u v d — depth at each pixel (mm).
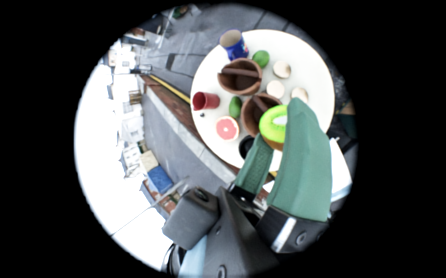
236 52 151
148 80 2145
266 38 104
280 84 160
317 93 104
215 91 318
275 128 58
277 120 61
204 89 342
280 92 172
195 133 1203
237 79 235
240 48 134
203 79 319
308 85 114
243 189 67
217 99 306
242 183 65
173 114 1233
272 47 115
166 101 1487
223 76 188
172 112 1259
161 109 1406
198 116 431
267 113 75
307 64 82
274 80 178
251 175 69
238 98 254
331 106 83
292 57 100
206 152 1061
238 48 133
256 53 129
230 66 170
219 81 181
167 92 1873
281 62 122
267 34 92
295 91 141
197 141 1079
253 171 71
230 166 1060
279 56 122
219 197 54
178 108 1488
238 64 163
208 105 278
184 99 1769
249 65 153
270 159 73
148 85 1705
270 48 121
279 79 166
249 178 69
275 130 57
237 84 245
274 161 289
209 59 253
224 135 335
